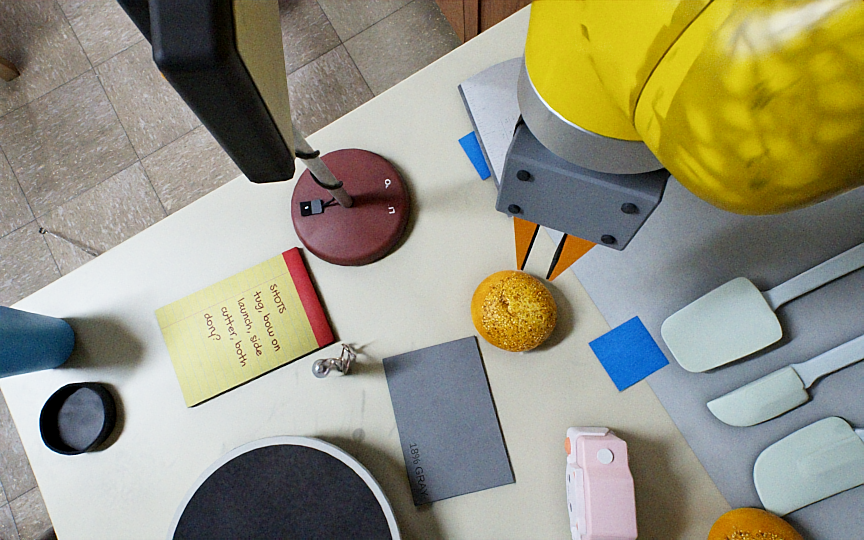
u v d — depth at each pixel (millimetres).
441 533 460
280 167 224
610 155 190
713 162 130
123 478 495
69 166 1398
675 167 143
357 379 489
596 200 229
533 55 185
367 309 499
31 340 460
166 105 1401
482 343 483
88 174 1389
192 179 1360
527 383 474
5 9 1490
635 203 220
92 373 514
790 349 457
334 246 494
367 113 532
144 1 177
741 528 415
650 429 458
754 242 474
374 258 499
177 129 1387
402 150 522
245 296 506
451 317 490
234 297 507
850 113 109
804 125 113
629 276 479
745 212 142
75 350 520
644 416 460
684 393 459
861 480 432
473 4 1066
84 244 1358
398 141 524
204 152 1369
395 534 424
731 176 130
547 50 174
